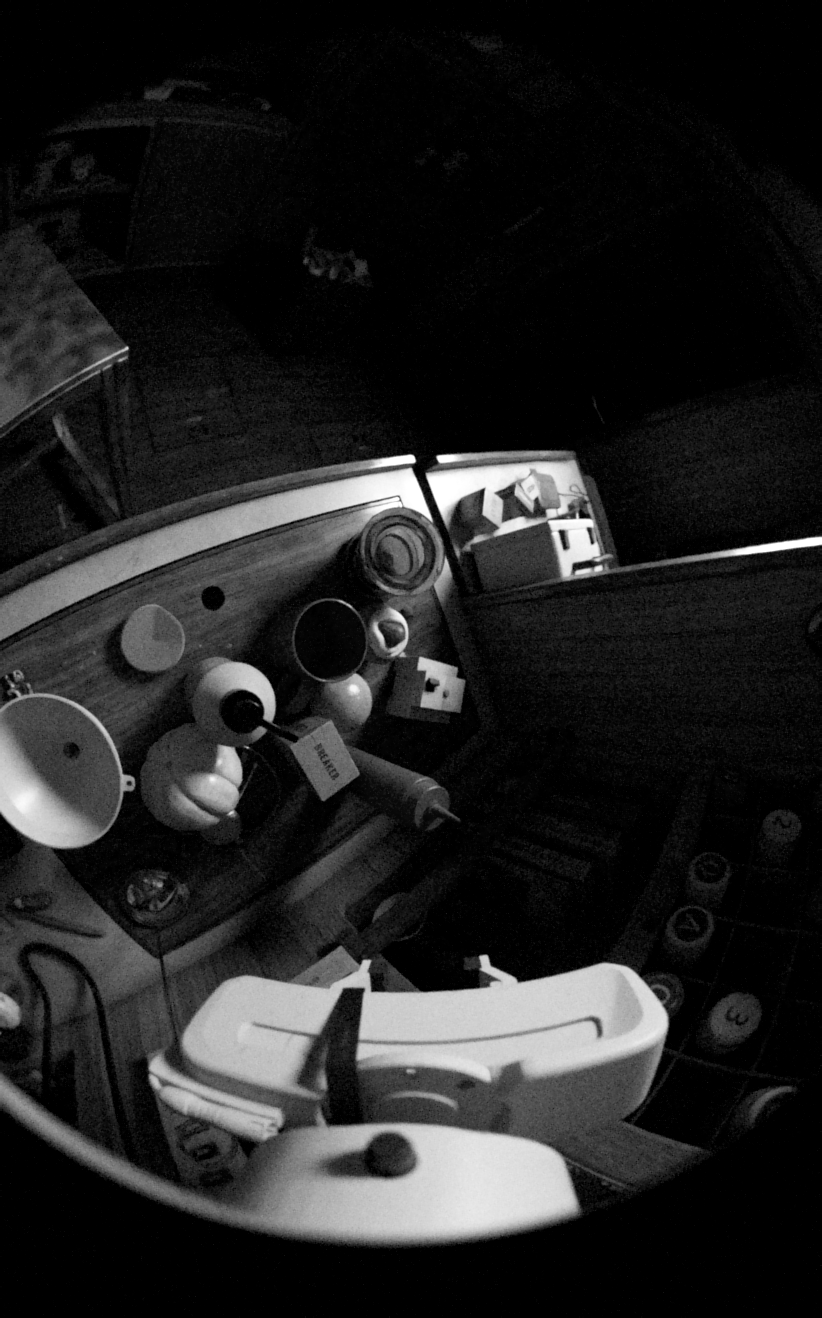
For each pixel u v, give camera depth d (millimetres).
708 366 2278
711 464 981
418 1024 87
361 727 458
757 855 184
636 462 1246
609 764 439
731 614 267
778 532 754
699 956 141
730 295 874
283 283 883
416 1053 61
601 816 377
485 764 548
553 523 461
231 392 1119
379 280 979
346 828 433
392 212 882
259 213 703
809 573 181
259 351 1174
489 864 390
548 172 562
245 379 1145
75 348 223
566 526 486
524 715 573
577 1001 81
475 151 681
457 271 1305
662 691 364
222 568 365
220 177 451
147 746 305
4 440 205
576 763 488
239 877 343
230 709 223
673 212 445
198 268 913
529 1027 74
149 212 464
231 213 651
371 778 346
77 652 268
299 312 967
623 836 349
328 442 1366
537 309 1944
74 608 268
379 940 280
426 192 768
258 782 373
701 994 116
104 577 288
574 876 313
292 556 415
